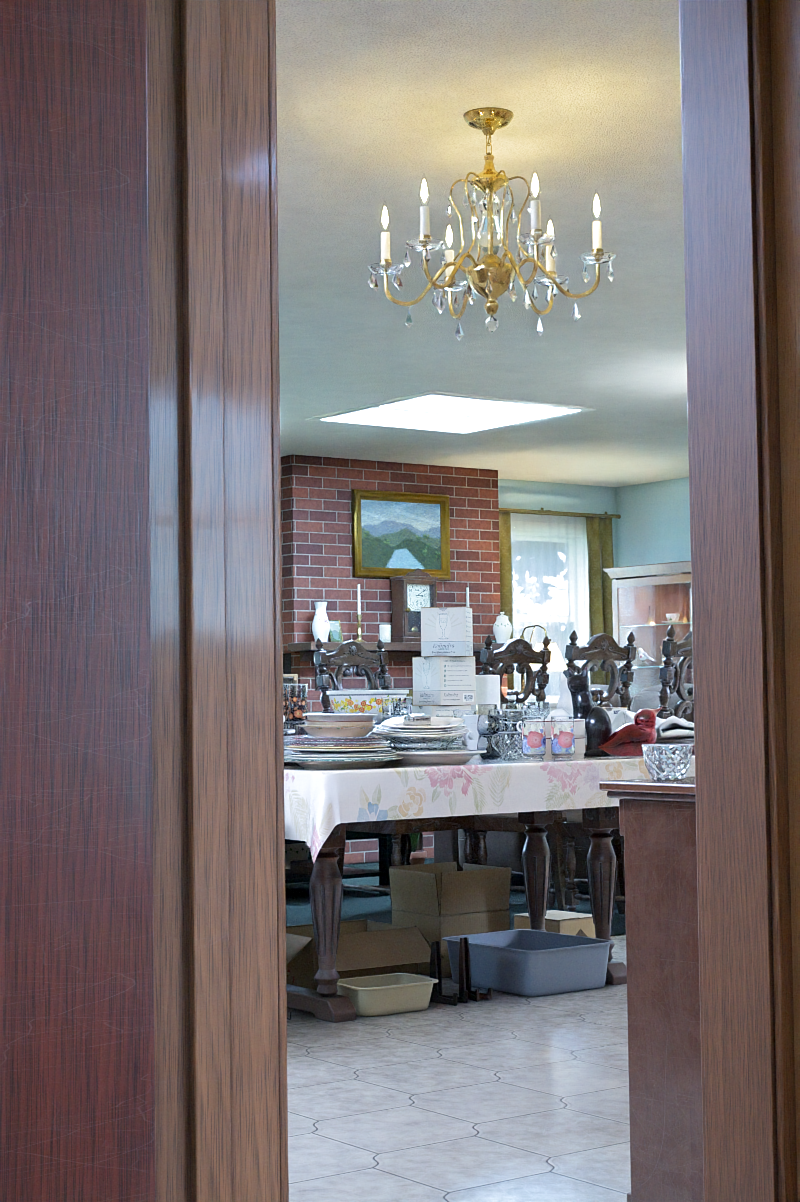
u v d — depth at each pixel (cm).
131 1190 142.0
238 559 155.0
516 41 433.8
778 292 253.5
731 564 255.5
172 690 150.9
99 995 141.5
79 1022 140.6
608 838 644.4
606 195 568.6
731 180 256.6
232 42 157.0
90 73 144.5
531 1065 499.7
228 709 153.8
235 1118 152.5
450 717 598.3
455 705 681.2
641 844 309.6
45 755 140.2
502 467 1239.9
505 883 672.9
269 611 156.6
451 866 699.0
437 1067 498.8
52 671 140.7
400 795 549.5
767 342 252.3
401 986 582.1
